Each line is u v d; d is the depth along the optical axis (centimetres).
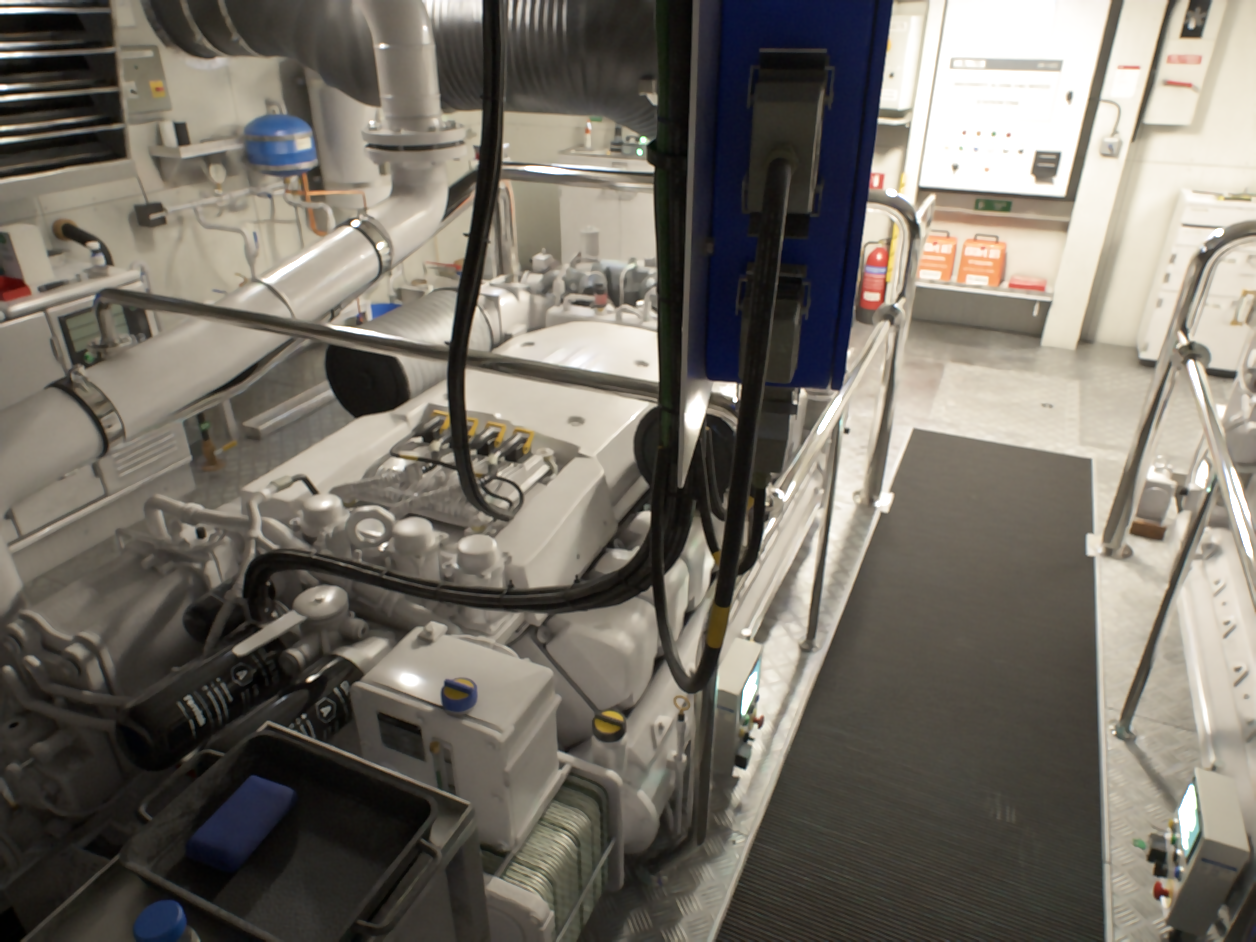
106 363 209.2
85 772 175.6
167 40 397.4
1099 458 393.3
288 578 193.1
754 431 59.5
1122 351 512.3
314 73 451.8
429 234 293.3
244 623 191.1
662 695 205.0
